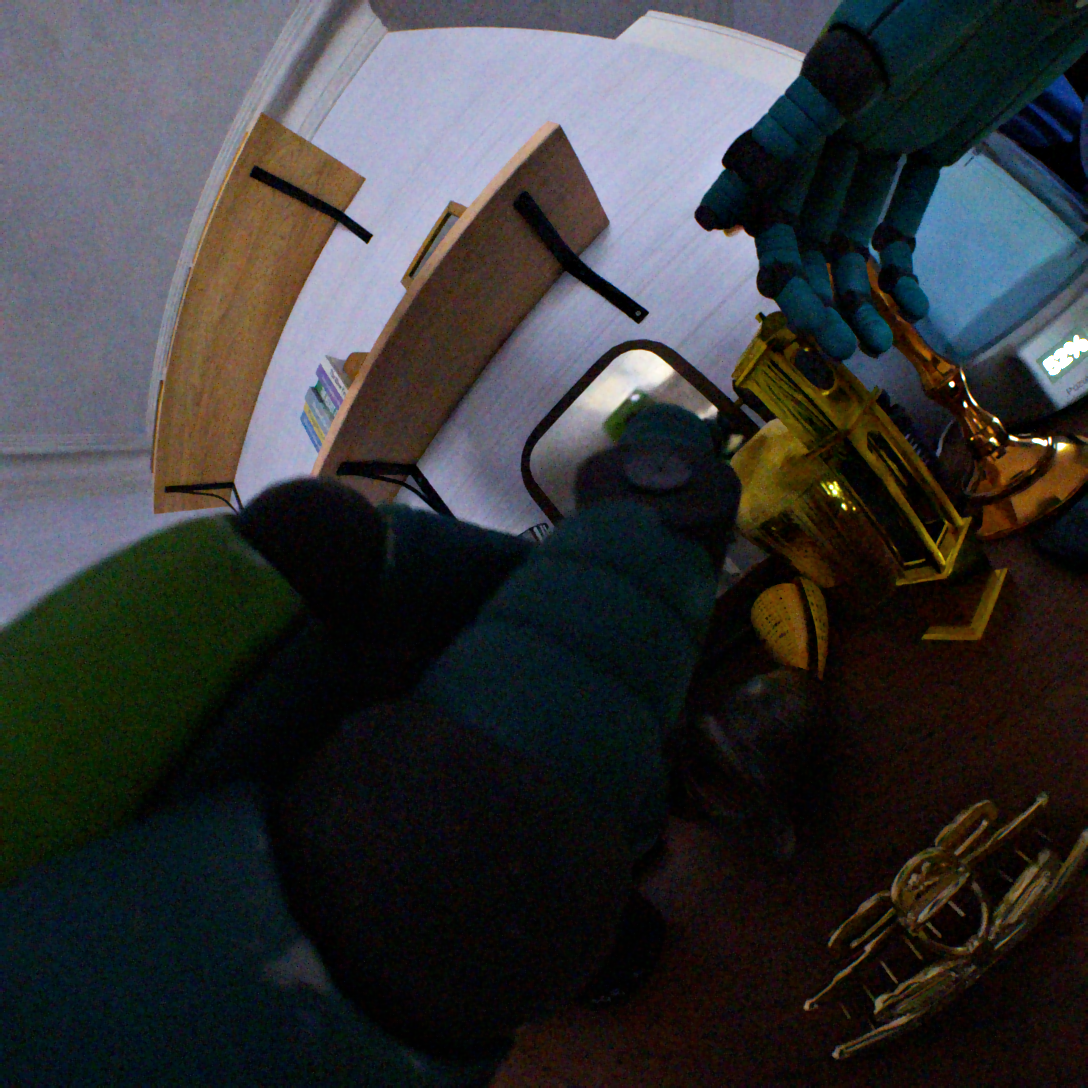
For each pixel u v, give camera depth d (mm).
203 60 340
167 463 764
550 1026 76
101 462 997
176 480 828
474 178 471
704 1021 55
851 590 195
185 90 373
